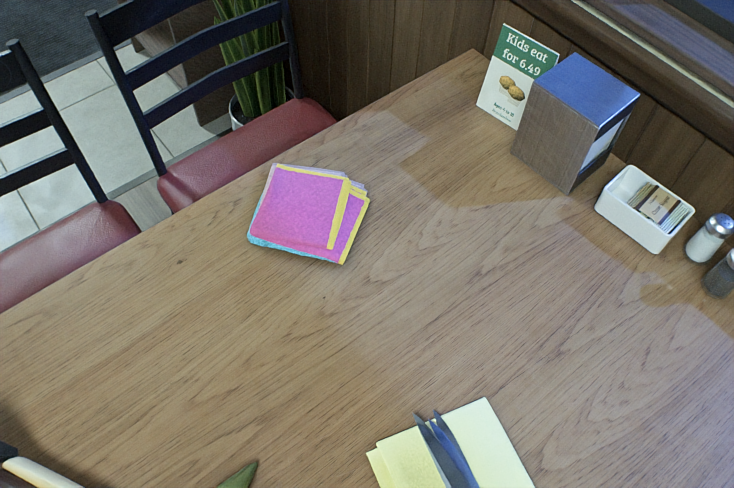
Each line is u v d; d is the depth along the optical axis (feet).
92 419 2.310
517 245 2.801
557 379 2.444
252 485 2.193
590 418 2.356
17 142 6.312
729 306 2.644
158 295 2.618
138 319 2.552
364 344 2.513
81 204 5.873
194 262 2.714
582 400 2.396
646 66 2.885
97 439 2.269
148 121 3.769
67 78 6.870
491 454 2.242
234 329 2.538
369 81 5.222
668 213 2.714
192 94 3.903
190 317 2.563
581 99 2.647
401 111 3.265
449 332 2.551
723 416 2.365
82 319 2.545
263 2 4.653
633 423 2.346
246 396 2.379
